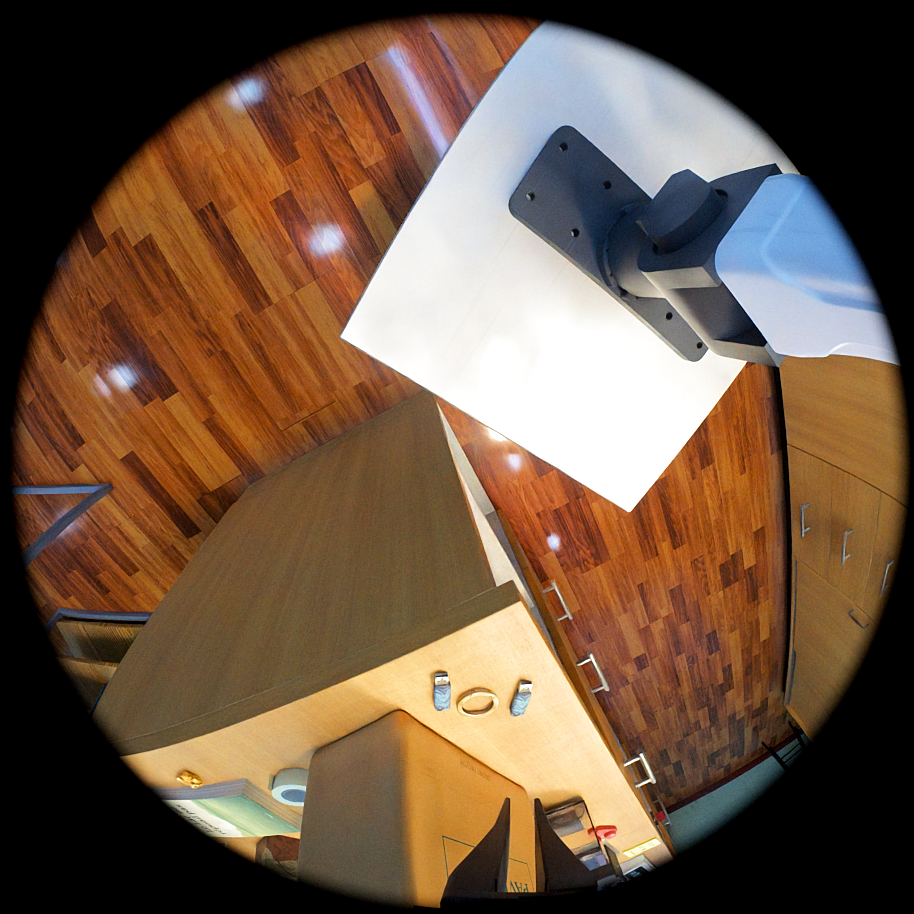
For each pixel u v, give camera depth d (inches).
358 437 41.94
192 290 38.48
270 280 39.38
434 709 14.82
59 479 43.69
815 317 4.81
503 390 12.15
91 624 50.27
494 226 10.30
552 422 12.80
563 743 17.17
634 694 76.59
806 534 56.14
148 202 34.24
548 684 15.14
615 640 68.51
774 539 64.91
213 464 46.16
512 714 15.16
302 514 30.01
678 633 70.67
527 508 54.73
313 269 39.60
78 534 46.96
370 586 17.85
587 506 56.00
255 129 33.44
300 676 14.81
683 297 6.97
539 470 52.61
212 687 16.53
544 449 13.15
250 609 21.14
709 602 68.56
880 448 36.23
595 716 24.05
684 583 65.37
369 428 43.03
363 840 10.73
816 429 45.65
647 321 11.50
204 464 46.00
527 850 14.77
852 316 4.15
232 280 38.77
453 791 13.72
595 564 60.53
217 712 14.92
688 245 6.30
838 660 57.32
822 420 43.99
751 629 74.51
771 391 52.88
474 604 13.98
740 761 104.42
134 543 48.68
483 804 14.64
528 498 54.11
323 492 32.06
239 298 39.58
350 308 41.66
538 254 10.73
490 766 17.14
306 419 45.69
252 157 34.48
